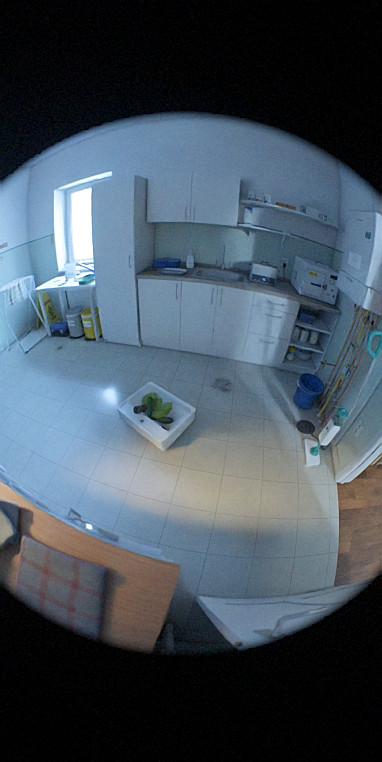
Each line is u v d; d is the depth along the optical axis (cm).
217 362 248.5
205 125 101.0
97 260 197.7
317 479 142.5
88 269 261.9
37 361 242.2
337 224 153.3
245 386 220.9
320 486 137.5
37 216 206.5
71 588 28.7
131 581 34.7
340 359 175.4
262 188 155.3
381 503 112.0
